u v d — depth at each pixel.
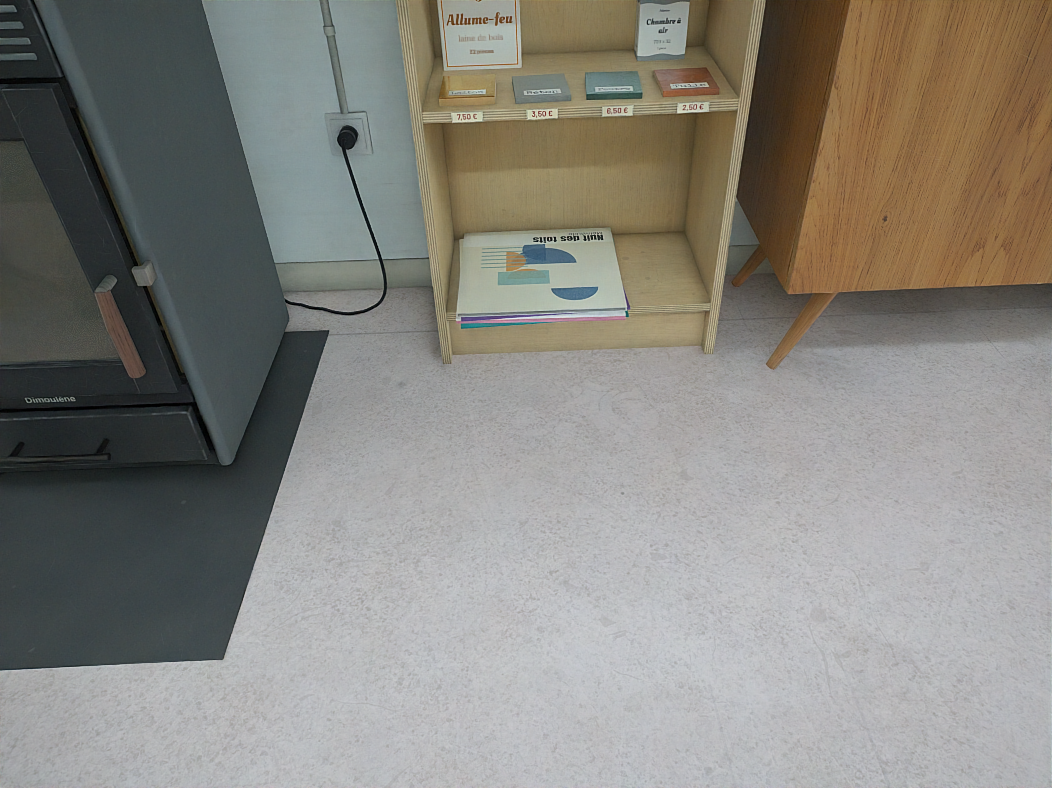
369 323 1.685
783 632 1.063
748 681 1.009
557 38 1.460
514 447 1.365
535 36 1.457
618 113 1.253
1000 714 0.968
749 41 1.190
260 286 1.456
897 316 1.636
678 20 1.373
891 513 1.220
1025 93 1.141
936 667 1.018
